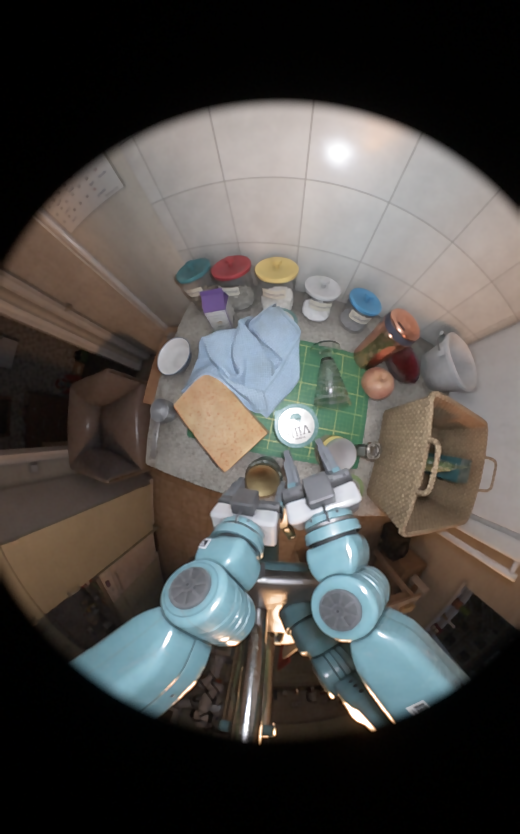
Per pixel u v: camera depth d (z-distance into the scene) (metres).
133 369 1.216
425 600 0.525
